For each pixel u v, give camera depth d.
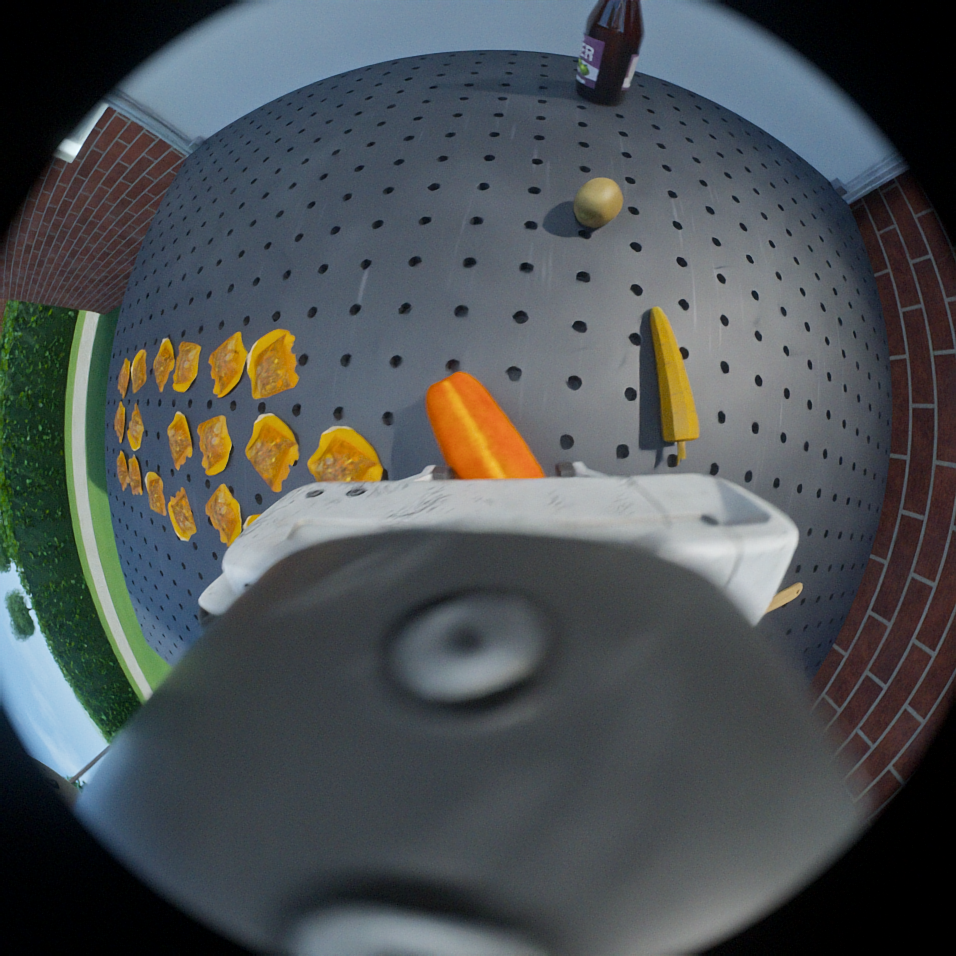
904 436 0.180
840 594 0.221
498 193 0.212
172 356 0.267
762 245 0.182
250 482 0.274
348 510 0.102
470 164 0.208
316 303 0.242
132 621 1.582
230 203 0.231
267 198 0.227
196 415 0.273
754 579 0.051
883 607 0.180
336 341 0.246
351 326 0.243
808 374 0.198
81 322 1.239
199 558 0.303
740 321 0.205
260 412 0.264
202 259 0.246
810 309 0.184
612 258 0.212
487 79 0.176
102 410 1.252
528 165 0.203
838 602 0.222
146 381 0.280
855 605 0.262
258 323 0.250
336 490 0.121
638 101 0.160
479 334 0.234
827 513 0.214
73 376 1.337
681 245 0.201
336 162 0.215
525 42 0.131
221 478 0.279
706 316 0.210
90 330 1.206
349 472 0.255
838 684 0.220
